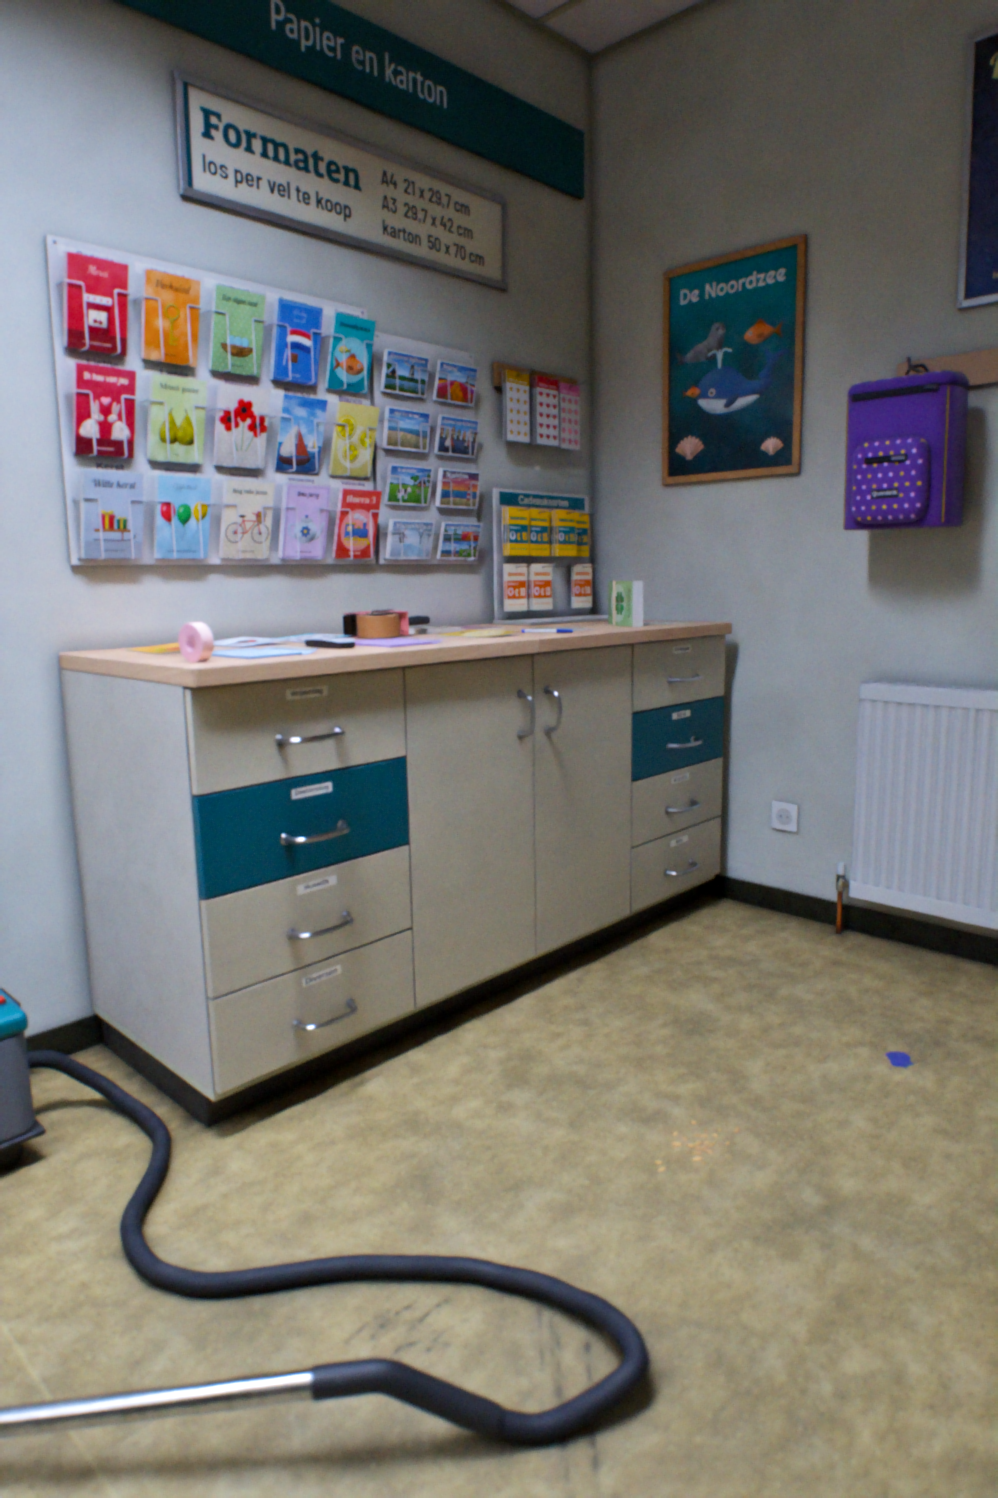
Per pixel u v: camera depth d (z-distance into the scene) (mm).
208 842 1608
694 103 2688
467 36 2540
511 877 2189
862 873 2542
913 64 2269
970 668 2371
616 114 2874
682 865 2732
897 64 2294
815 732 2688
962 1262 1366
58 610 1920
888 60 2308
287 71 2149
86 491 1879
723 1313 1282
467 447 2658
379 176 2374
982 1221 1453
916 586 2438
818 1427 1101
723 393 2743
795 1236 1432
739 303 2670
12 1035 1586
